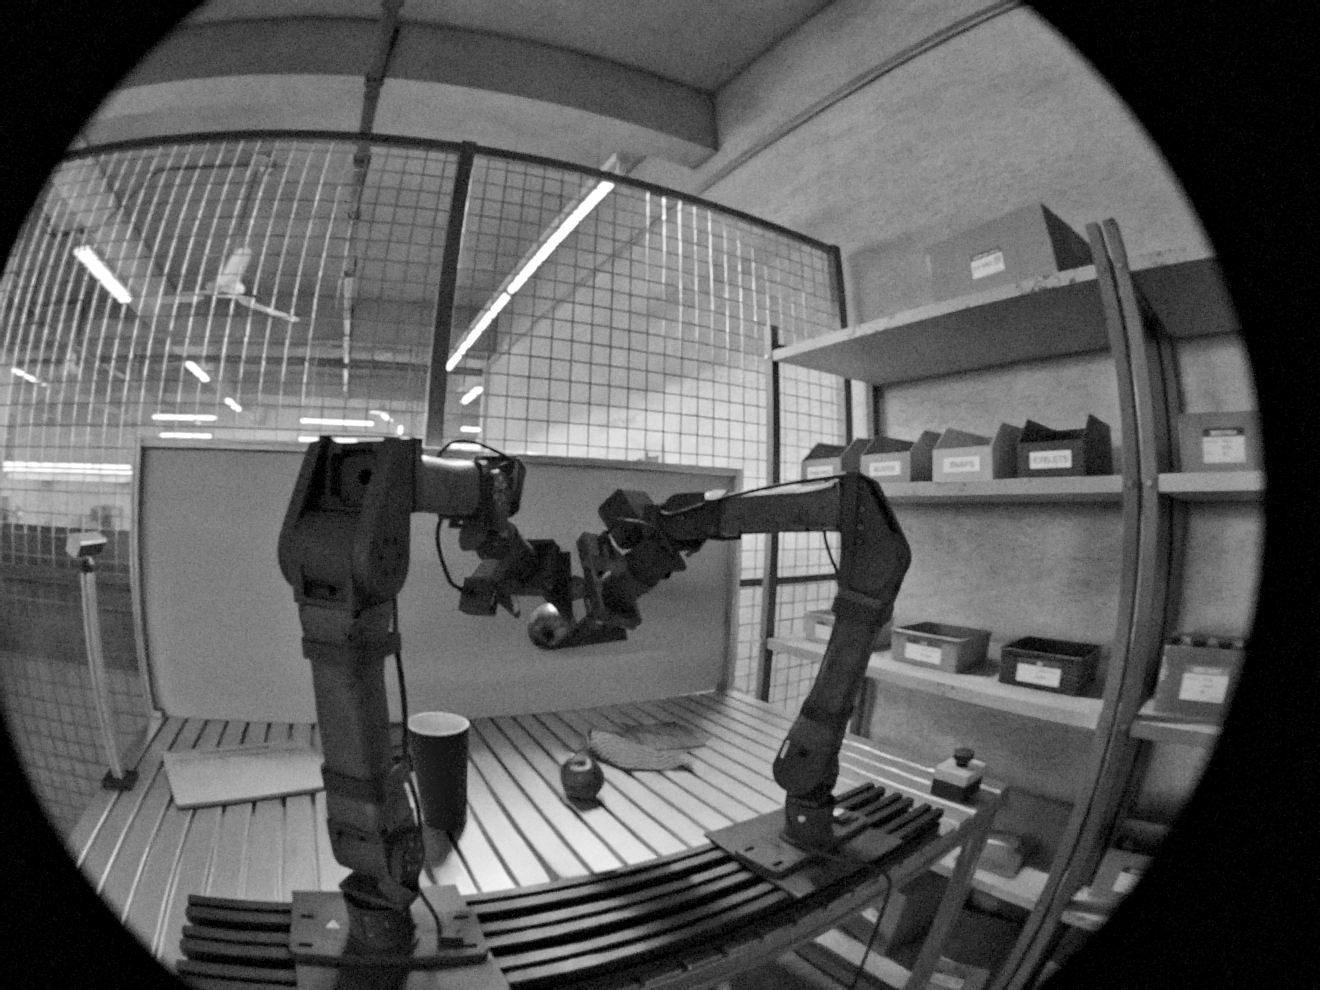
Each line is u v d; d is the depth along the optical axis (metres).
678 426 2.840
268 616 1.012
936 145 1.384
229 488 0.980
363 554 0.374
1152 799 0.735
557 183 3.571
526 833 0.727
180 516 0.928
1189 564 0.777
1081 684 0.771
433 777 0.700
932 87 1.333
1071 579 1.094
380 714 0.406
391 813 0.398
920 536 1.567
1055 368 1.138
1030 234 0.840
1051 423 1.161
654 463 1.381
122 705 0.925
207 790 0.643
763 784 0.895
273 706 1.005
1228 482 0.468
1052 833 0.861
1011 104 1.079
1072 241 0.839
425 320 5.967
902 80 1.440
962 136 1.282
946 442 1.114
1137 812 0.763
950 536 1.466
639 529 0.786
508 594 0.826
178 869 0.449
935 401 1.519
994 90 1.117
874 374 1.565
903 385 1.630
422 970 0.361
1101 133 0.834
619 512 0.797
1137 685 0.596
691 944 0.460
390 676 1.123
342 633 0.380
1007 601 1.272
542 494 1.279
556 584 0.789
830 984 1.050
